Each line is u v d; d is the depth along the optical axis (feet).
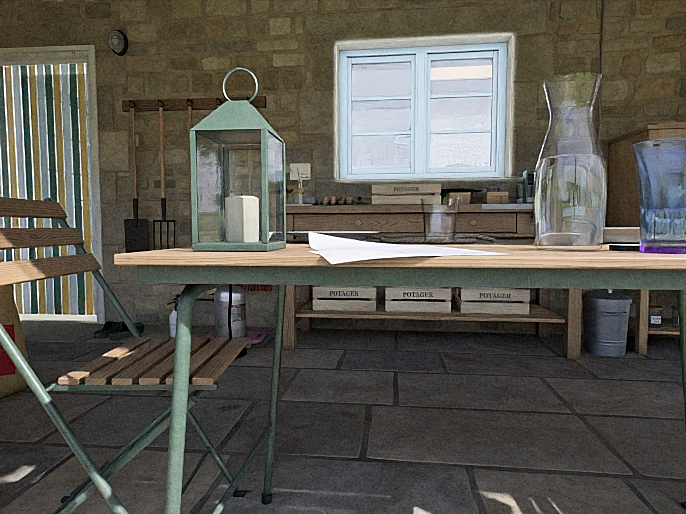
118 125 11.266
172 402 2.094
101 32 11.173
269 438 4.012
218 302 8.415
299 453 4.948
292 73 10.709
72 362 8.313
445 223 8.551
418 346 9.326
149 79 11.104
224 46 10.853
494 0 10.131
